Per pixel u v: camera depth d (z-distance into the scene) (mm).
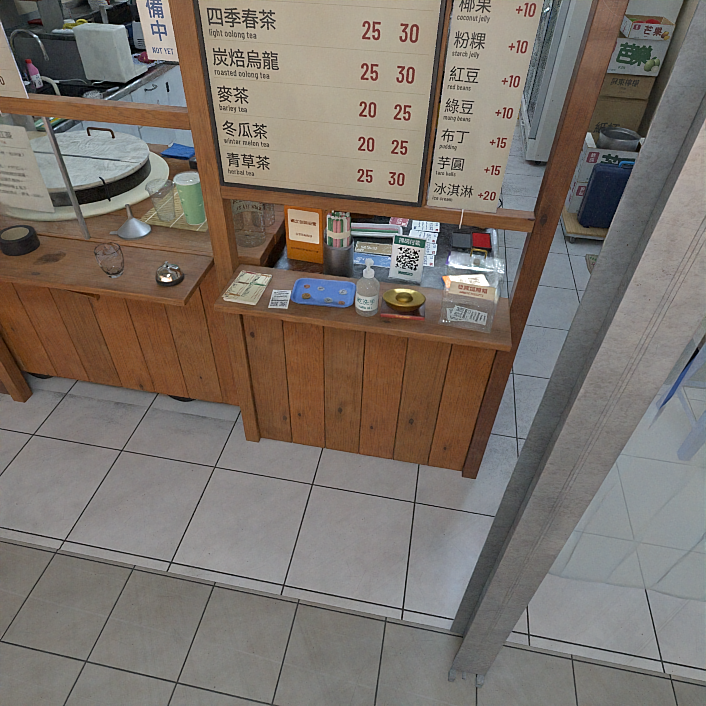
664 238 580
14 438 2241
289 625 1708
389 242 1921
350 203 1433
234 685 1577
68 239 1750
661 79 3903
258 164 1400
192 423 2327
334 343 1812
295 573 1837
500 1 1066
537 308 3026
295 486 2100
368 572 1846
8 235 1699
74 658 1621
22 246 1659
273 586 1801
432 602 1775
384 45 1158
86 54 3104
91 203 1895
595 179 3346
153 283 1575
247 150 1379
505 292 3136
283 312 1525
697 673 1631
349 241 1684
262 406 2114
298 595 1781
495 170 1294
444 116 1233
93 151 2061
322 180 1396
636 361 697
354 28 1147
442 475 2156
